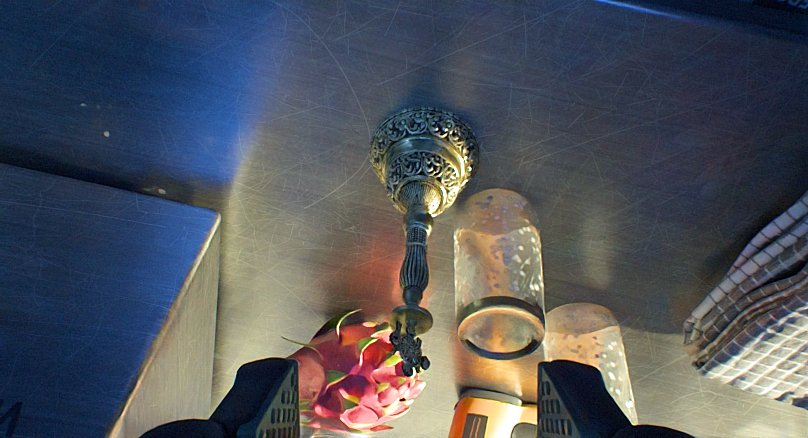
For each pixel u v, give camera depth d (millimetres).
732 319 446
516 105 399
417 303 325
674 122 397
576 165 424
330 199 465
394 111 410
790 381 450
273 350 592
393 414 506
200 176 463
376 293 527
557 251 476
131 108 430
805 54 364
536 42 371
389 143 405
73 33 399
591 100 392
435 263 497
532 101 396
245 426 119
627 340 533
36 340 359
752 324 422
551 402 134
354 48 385
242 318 566
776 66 370
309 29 380
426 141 394
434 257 493
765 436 595
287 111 419
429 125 397
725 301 450
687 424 598
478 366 577
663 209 441
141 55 404
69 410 335
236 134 435
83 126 444
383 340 507
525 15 362
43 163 470
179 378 452
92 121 441
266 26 382
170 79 412
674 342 528
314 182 456
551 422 134
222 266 524
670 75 378
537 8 359
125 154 456
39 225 418
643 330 523
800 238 410
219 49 395
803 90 378
